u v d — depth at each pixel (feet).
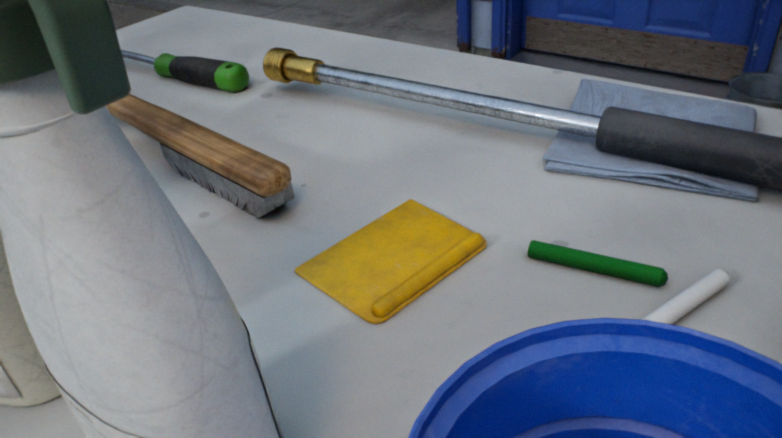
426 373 1.014
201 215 1.457
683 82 7.451
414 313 1.132
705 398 0.619
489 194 1.436
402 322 1.115
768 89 6.021
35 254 0.551
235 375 0.644
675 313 1.041
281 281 1.236
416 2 11.153
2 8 0.451
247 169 1.361
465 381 0.604
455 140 1.665
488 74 2.019
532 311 1.113
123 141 0.564
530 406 0.655
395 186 1.497
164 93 2.102
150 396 0.592
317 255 1.281
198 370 0.604
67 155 0.517
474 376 0.611
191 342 0.594
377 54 2.250
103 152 0.537
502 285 1.176
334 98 1.955
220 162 1.414
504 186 1.459
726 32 7.002
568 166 1.479
